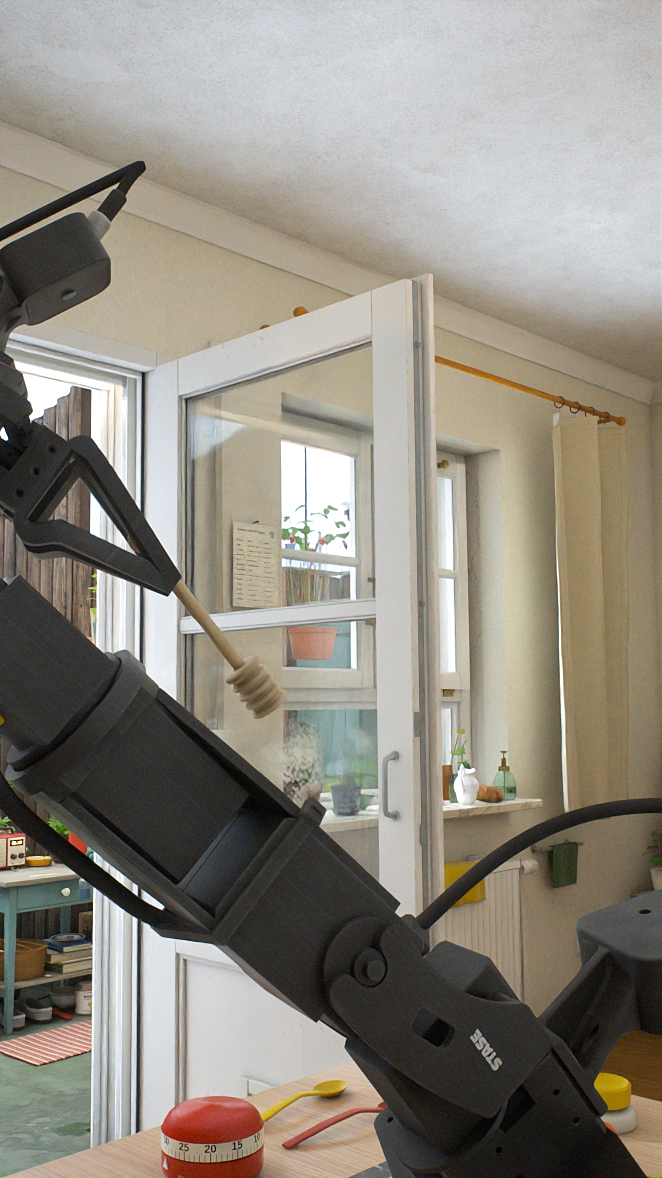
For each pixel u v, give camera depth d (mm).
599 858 4428
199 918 293
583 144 2831
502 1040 325
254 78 2522
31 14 2283
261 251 3342
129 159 2886
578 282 3749
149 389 3069
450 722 4145
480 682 4158
